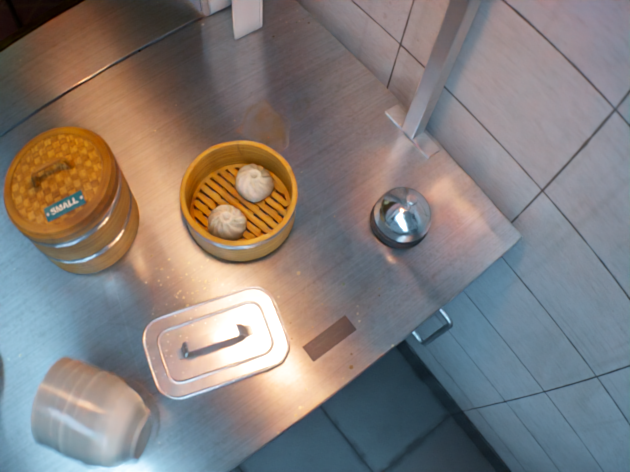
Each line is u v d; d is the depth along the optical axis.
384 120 0.800
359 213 0.737
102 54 0.816
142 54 0.824
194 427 0.614
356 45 0.861
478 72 0.658
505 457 1.349
